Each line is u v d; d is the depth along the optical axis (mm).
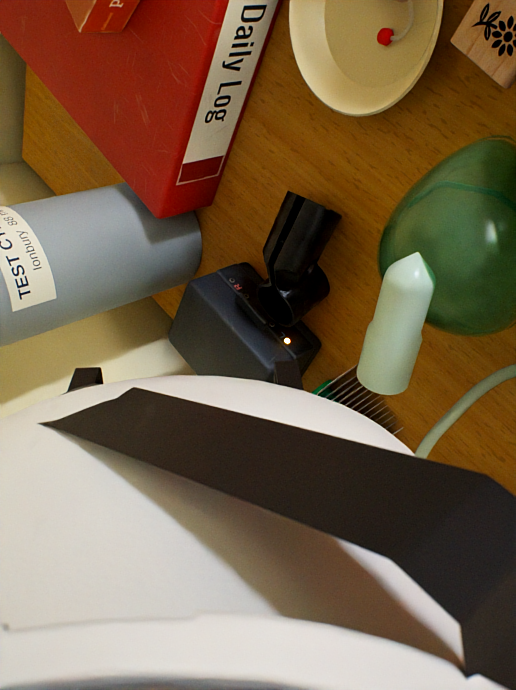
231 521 62
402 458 54
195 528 61
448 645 58
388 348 345
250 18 393
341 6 372
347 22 373
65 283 452
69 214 464
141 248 489
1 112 665
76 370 117
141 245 489
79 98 499
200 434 66
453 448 422
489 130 342
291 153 436
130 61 442
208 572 57
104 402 81
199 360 484
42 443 75
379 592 59
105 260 470
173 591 55
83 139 598
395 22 354
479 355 387
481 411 398
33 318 447
